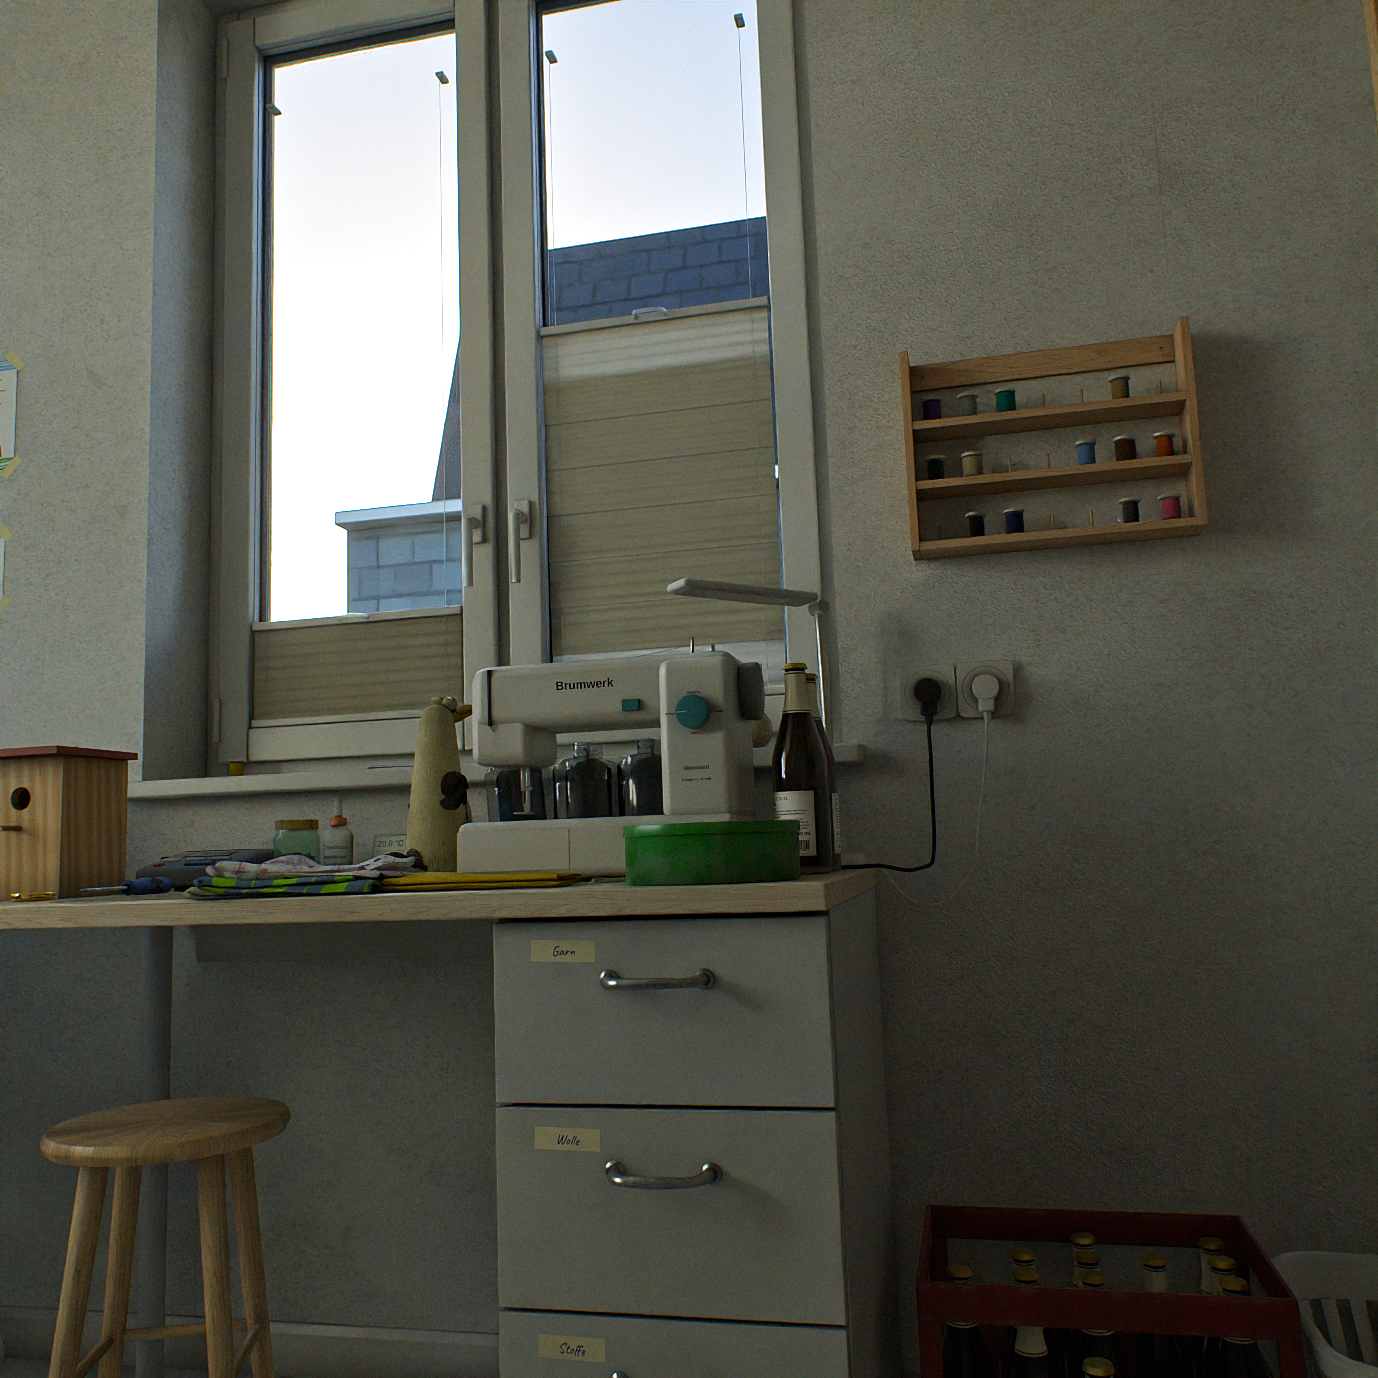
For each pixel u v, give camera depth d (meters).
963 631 1.801
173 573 2.216
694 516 2.102
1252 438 1.738
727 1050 1.221
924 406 1.807
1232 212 1.782
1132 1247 1.651
